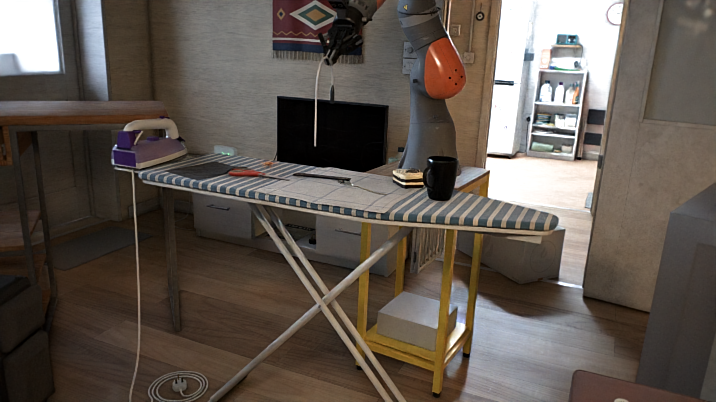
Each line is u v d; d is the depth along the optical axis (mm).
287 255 1714
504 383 2263
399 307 2322
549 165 6523
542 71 6936
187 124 4053
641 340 2642
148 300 2843
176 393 2116
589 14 6582
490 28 4632
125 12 3778
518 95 6518
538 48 6903
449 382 2255
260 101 3748
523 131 7214
